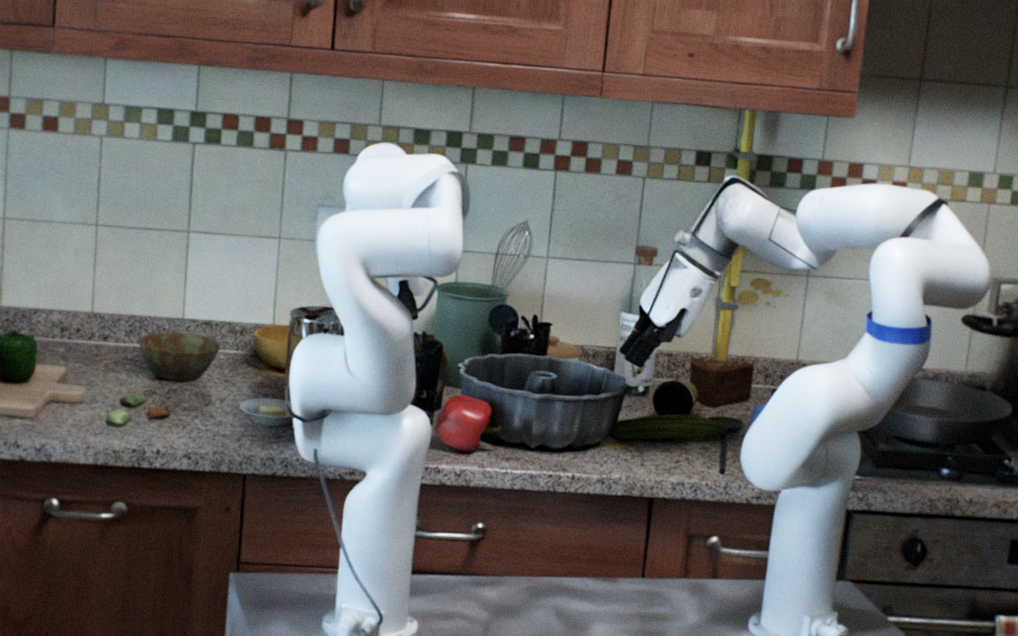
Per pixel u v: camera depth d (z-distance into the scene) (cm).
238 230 378.4
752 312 390.6
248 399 353.9
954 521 339.5
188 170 375.2
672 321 329.7
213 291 380.4
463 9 342.1
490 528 334.7
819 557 306.7
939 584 341.7
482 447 340.0
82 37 336.8
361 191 282.4
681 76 347.1
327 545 332.8
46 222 375.0
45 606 330.8
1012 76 385.5
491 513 334.2
